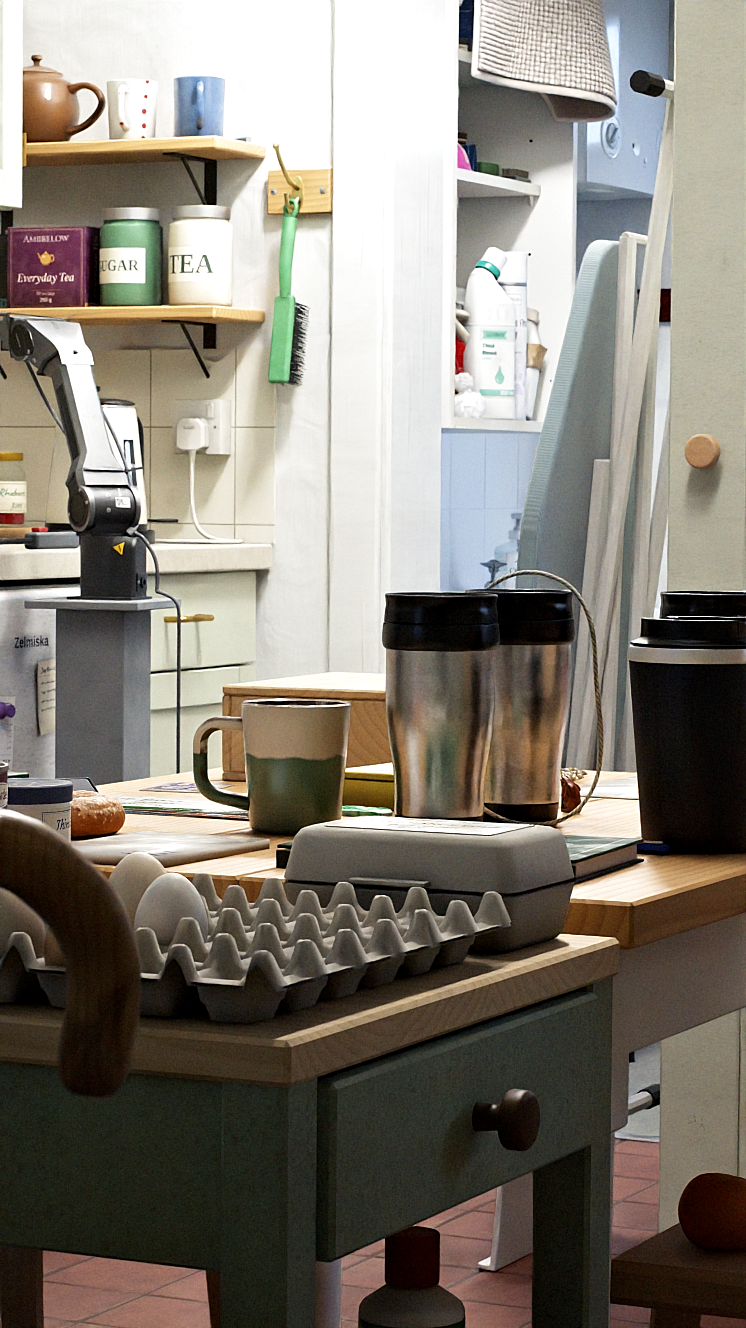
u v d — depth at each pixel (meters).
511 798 2.585
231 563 5.304
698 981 2.398
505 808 2.587
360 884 2.055
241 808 2.546
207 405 5.421
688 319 4.138
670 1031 2.351
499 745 2.583
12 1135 1.796
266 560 5.409
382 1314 2.060
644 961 2.302
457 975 1.942
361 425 5.338
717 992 2.434
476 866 2.024
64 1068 1.040
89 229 5.419
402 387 5.372
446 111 5.506
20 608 4.676
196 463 5.482
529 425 5.823
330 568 5.374
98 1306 4.140
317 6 5.359
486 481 6.331
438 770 2.463
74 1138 1.779
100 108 5.437
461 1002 1.896
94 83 5.540
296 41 5.378
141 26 5.498
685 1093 4.184
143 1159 1.762
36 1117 1.789
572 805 2.694
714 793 2.400
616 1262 2.421
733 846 2.412
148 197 5.506
